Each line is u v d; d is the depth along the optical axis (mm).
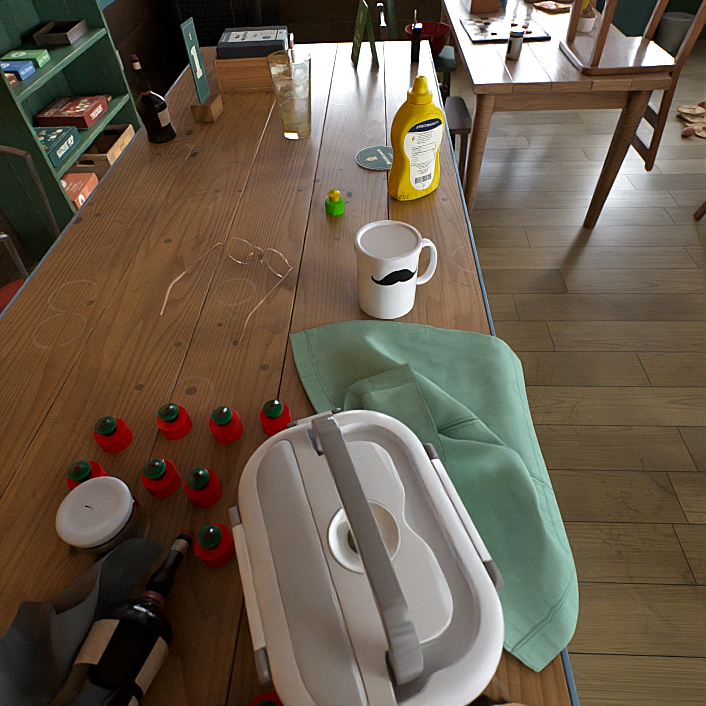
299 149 1004
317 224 817
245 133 1063
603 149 3130
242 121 1106
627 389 1850
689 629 1310
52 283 736
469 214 2515
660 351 1971
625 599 1364
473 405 556
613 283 2258
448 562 354
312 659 305
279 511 370
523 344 2023
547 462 1657
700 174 2881
